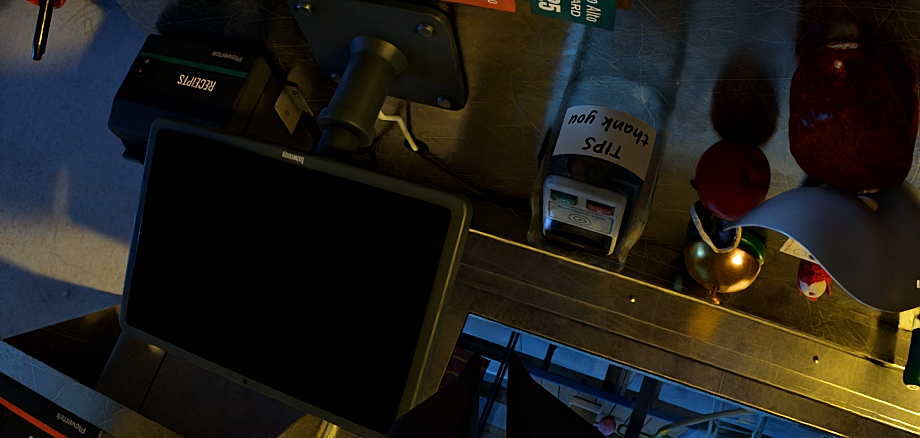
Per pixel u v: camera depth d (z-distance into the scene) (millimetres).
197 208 565
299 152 521
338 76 666
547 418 196
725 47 404
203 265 567
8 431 676
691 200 599
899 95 305
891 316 572
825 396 603
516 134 644
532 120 608
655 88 482
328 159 512
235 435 810
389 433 197
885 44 312
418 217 481
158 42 752
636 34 440
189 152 563
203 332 574
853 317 607
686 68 444
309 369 532
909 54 304
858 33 320
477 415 242
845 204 358
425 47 561
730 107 455
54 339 797
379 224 494
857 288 332
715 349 666
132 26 1097
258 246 542
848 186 362
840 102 323
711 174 470
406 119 715
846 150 335
